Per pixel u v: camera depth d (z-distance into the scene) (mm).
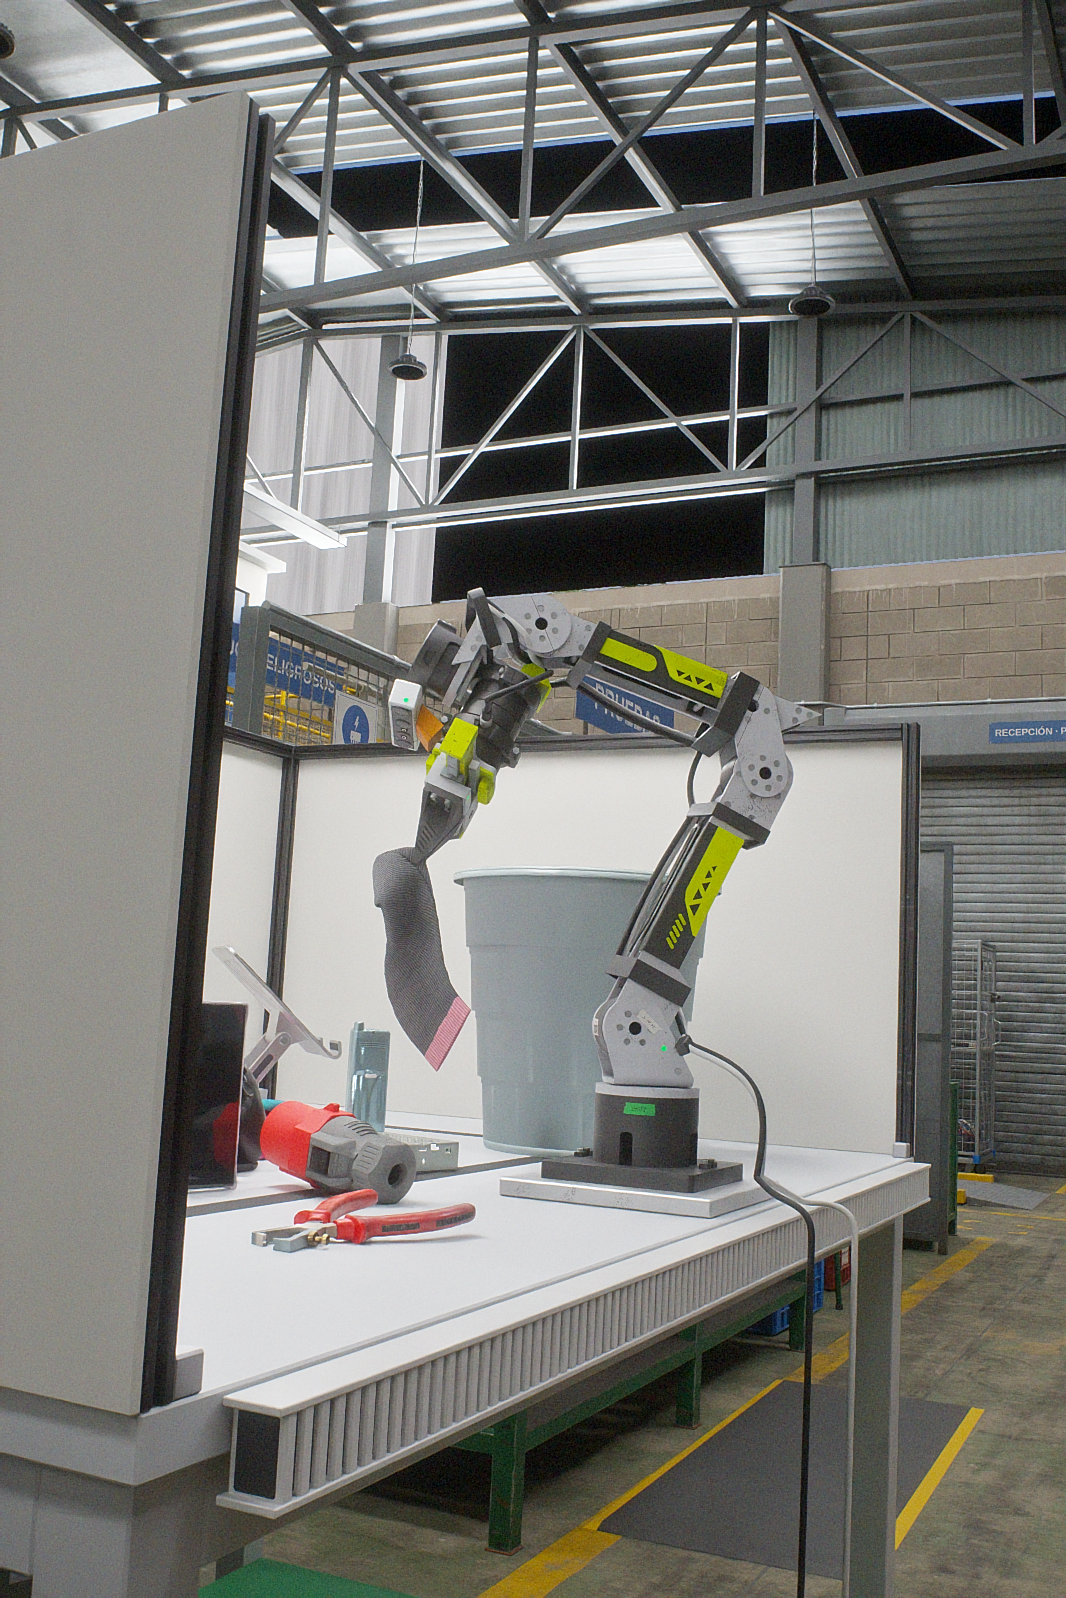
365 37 9943
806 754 2001
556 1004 1629
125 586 626
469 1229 1084
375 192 12143
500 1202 1242
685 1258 1023
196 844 612
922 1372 4547
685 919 1335
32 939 619
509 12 9424
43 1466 597
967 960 11392
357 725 3825
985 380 11972
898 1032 1873
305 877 2327
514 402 13765
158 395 635
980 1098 11195
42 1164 599
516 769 2192
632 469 13357
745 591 12714
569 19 9424
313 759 2351
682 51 9537
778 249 12025
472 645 1343
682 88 8741
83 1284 581
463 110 10700
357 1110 1753
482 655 1360
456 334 14255
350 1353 700
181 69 10696
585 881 1628
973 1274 6410
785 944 1975
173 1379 585
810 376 12546
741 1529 3039
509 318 14176
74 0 9732
